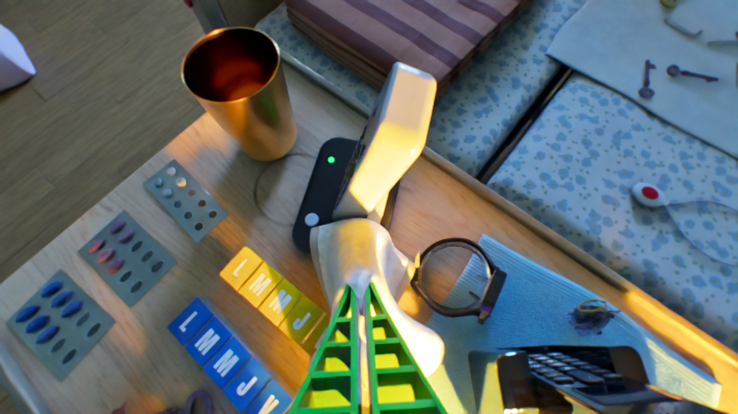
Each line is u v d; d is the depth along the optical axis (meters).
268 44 0.287
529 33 0.717
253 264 0.301
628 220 0.559
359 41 0.625
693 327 0.287
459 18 0.635
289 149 0.354
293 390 0.283
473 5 0.648
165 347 0.298
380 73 0.623
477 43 0.613
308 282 0.317
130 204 0.351
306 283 0.316
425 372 0.262
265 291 0.292
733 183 0.575
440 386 0.279
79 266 0.328
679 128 0.616
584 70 0.670
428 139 0.634
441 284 0.313
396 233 0.332
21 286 0.322
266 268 0.300
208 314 0.286
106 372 0.292
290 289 0.292
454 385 0.280
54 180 1.228
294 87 0.403
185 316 0.286
